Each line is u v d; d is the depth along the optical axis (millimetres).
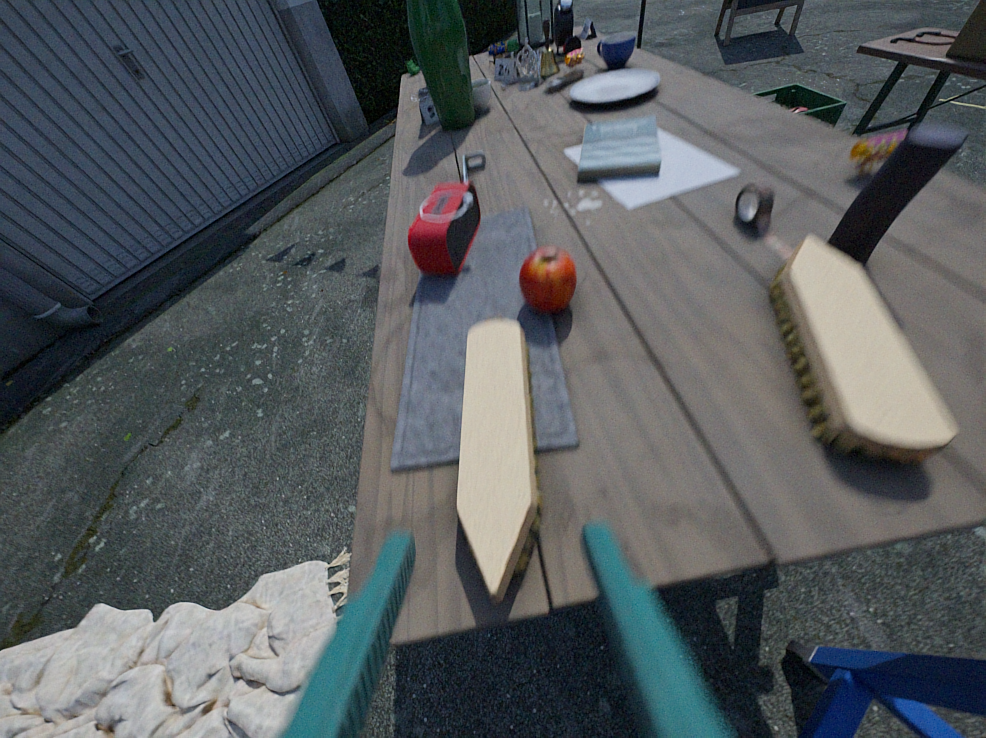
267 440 1284
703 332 341
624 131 619
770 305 346
